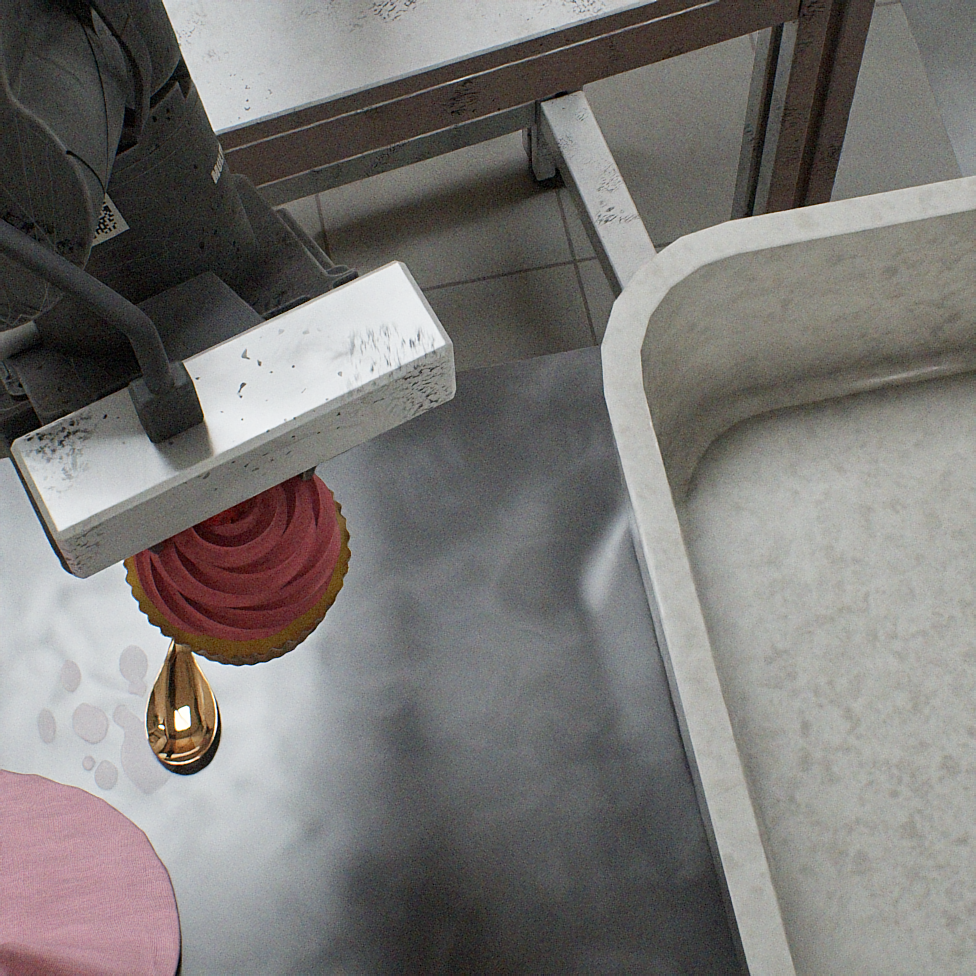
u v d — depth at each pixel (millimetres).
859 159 1802
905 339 848
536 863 793
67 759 813
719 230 776
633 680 825
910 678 807
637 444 738
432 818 801
